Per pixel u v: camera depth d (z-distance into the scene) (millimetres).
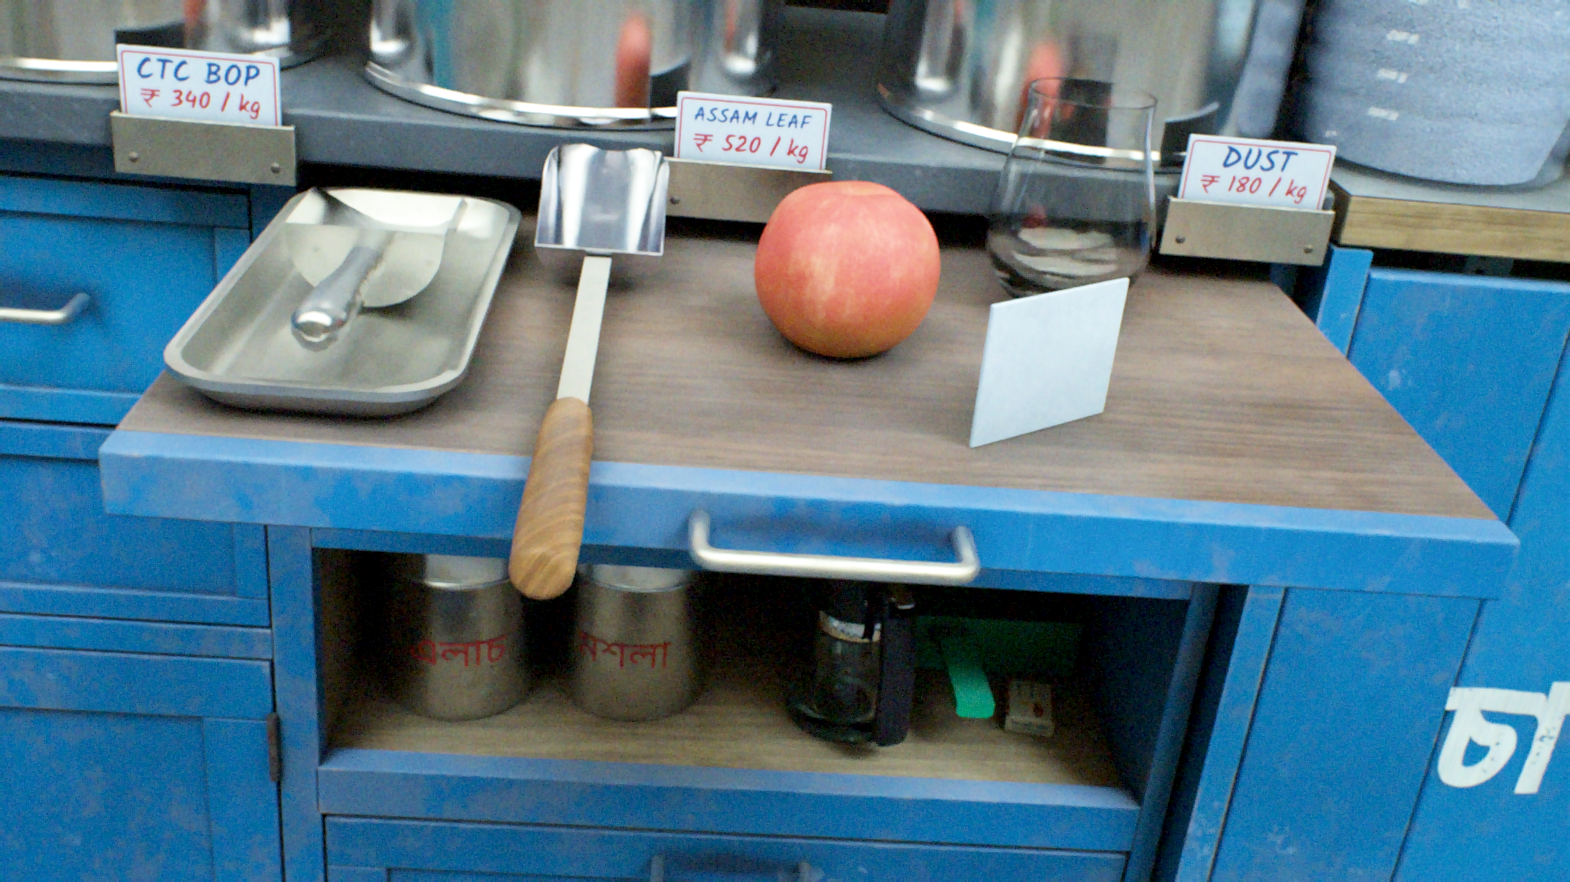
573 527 521
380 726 1086
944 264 850
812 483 596
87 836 1040
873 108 933
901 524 593
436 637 1069
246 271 693
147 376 903
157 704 993
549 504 524
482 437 605
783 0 896
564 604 1113
